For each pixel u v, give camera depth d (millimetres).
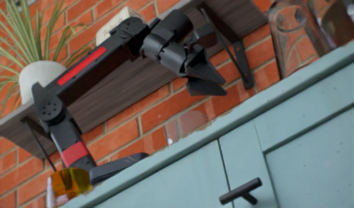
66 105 1532
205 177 957
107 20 2083
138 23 1544
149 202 995
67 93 1517
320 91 912
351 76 894
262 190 891
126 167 1087
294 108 924
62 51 2144
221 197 873
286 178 888
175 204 965
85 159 1373
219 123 972
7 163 2035
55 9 1956
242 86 1639
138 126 1785
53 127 1452
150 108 1793
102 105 1817
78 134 1426
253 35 1697
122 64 1721
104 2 2138
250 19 1672
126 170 1035
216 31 1613
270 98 940
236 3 1629
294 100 931
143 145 1737
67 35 1972
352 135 861
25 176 1956
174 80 1785
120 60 1559
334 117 890
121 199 1030
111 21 1877
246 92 1623
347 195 825
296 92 934
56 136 1431
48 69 1868
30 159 1985
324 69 911
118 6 2091
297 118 913
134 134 1776
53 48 2181
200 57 1460
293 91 932
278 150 917
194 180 966
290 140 913
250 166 921
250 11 1653
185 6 1614
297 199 863
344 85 894
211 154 970
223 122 969
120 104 1824
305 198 857
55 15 1992
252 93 1610
